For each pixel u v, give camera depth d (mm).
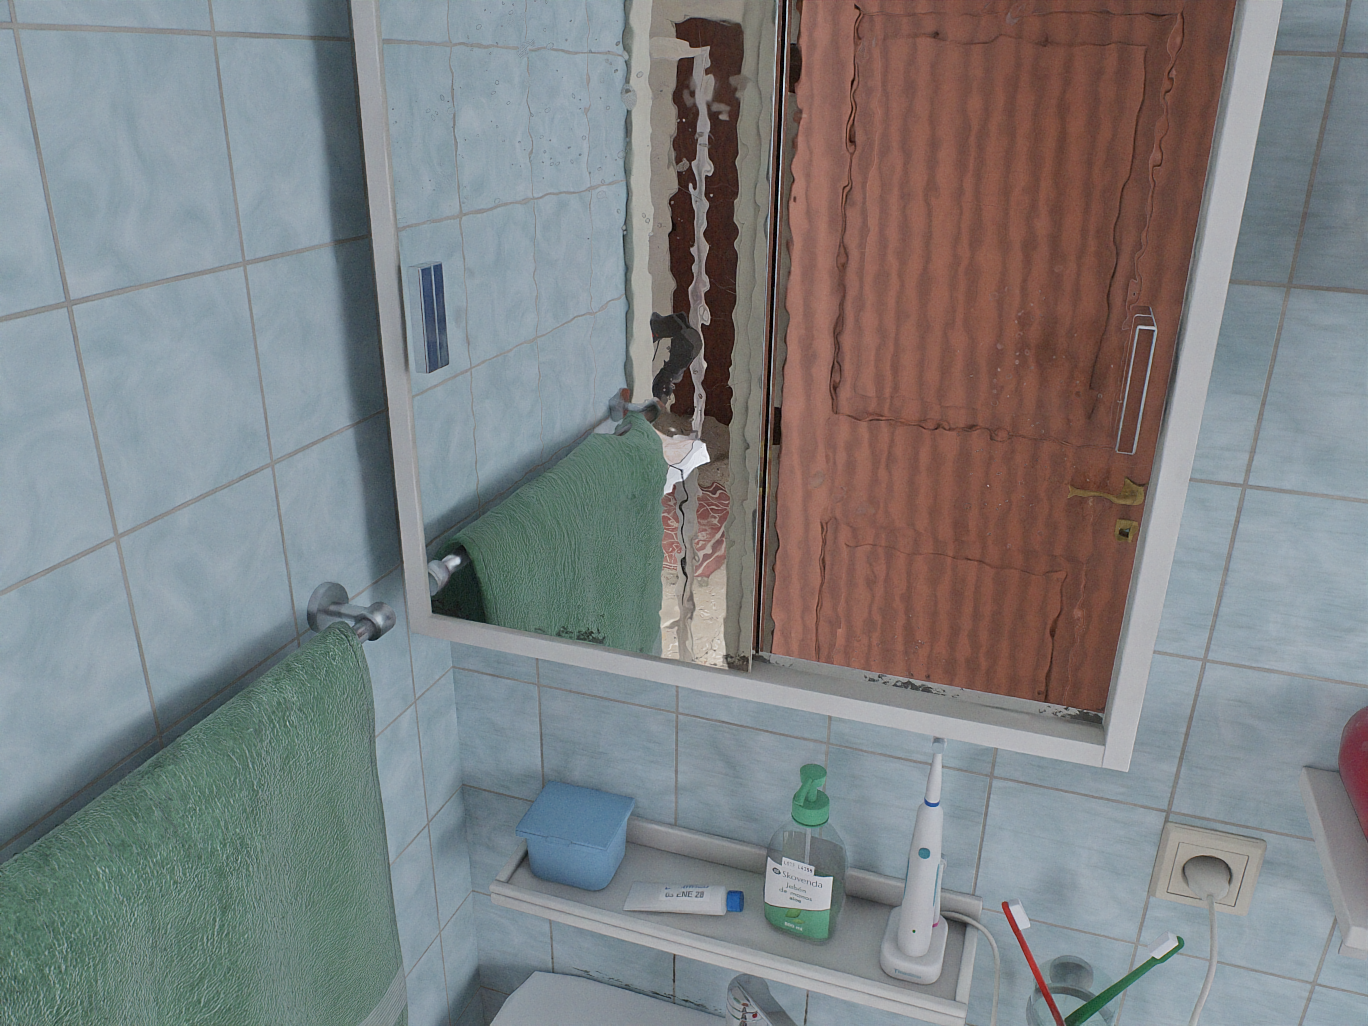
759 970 959
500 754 1135
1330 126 691
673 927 999
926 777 973
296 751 745
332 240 833
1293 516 787
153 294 673
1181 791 896
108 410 653
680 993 1179
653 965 1177
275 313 784
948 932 997
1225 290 612
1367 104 679
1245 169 586
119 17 618
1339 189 702
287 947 763
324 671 782
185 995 670
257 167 744
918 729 784
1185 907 935
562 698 1079
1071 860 955
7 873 560
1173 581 834
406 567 887
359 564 930
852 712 797
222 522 762
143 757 719
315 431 847
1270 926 915
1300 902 897
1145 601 694
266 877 720
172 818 644
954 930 1000
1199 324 623
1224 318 754
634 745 1071
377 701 987
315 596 869
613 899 1032
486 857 1200
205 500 743
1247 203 723
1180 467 656
